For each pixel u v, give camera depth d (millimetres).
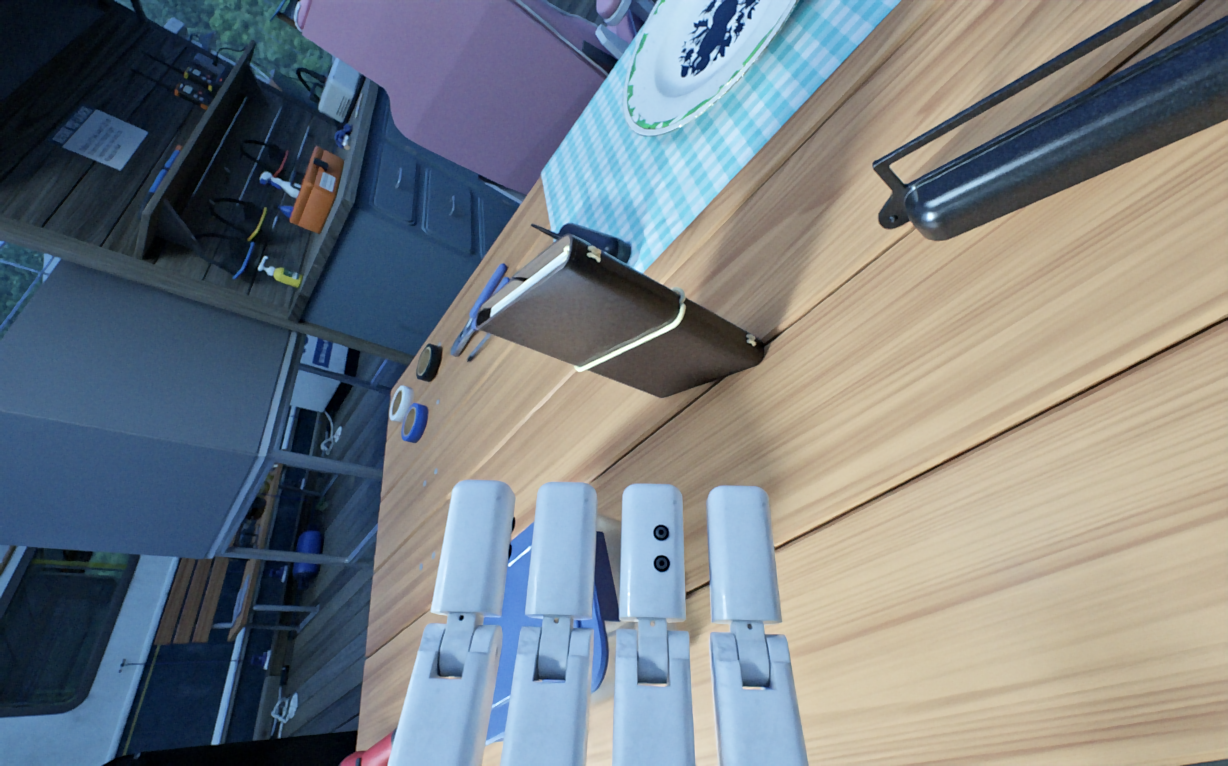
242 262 1982
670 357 372
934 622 252
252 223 2114
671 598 109
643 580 110
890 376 302
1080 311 243
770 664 104
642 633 108
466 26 1177
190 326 2111
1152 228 231
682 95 526
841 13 412
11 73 1953
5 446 1710
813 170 390
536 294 303
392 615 770
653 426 448
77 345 1820
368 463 3937
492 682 107
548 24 1189
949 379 278
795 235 386
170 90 2375
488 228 2239
